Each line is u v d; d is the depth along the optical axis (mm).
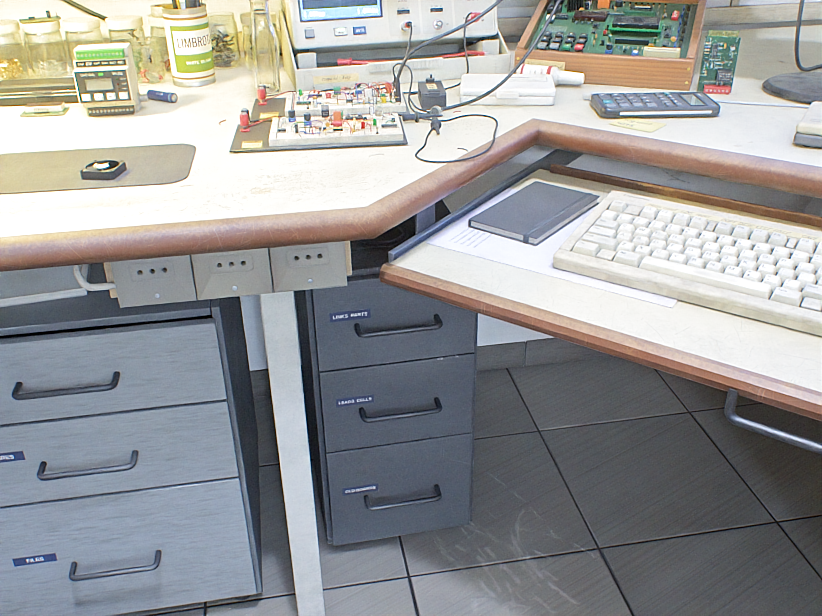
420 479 1373
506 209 1034
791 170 929
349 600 1344
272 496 1563
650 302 843
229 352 1142
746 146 990
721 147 988
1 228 812
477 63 1292
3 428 1071
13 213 846
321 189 890
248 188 896
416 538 1462
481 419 1761
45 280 1106
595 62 1237
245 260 903
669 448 1667
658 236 908
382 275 921
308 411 1618
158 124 1111
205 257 893
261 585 1315
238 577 1272
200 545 1227
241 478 1200
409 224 1314
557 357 1937
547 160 1226
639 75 1224
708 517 1495
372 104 1131
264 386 1834
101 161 950
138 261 882
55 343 1024
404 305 1202
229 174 936
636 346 771
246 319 1750
